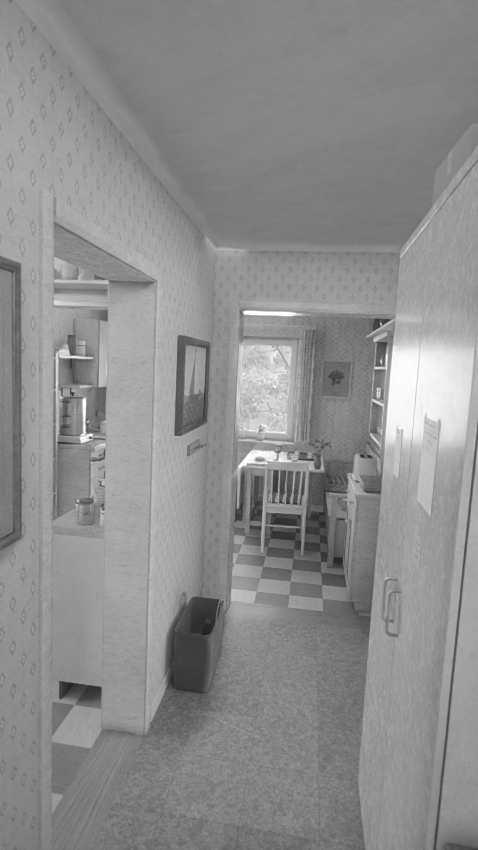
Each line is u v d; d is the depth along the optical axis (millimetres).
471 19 1121
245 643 3139
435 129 1629
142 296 2101
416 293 1457
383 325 4289
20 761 1269
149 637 2285
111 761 2156
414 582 1252
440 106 1489
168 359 2344
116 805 1951
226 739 2323
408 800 1172
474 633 948
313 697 2651
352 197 2298
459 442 954
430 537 1124
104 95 1479
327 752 2273
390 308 3117
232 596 3773
